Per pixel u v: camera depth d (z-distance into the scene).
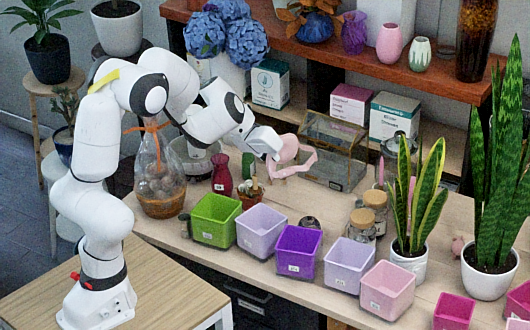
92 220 2.096
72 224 3.666
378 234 2.628
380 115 2.910
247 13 2.818
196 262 2.716
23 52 4.116
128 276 2.467
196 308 2.367
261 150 2.577
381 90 3.137
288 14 2.785
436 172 2.220
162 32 3.568
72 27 3.836
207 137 2.418
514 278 2.519
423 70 2.713
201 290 2.423
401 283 2.417
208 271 2.711
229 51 2.740
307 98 3.000
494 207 2.202
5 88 4.356
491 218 2.235
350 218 2.507
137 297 2.400
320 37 2.824
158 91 2.035
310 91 2.975
